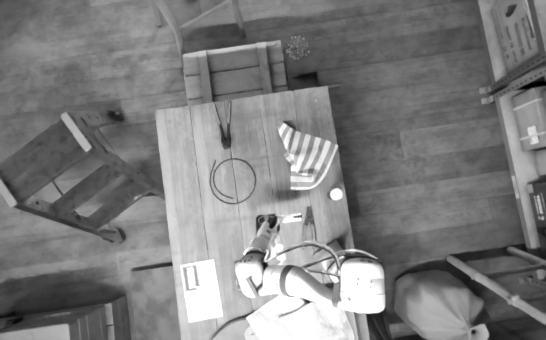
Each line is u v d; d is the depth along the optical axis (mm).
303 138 1517
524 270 1937
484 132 2332
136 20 2423
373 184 2302
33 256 2267
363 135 2335
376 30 2407
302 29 2411
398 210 2285
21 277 2254
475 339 1693
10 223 2289
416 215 2280
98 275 2253
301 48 2384
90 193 1775
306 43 2398
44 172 1560
